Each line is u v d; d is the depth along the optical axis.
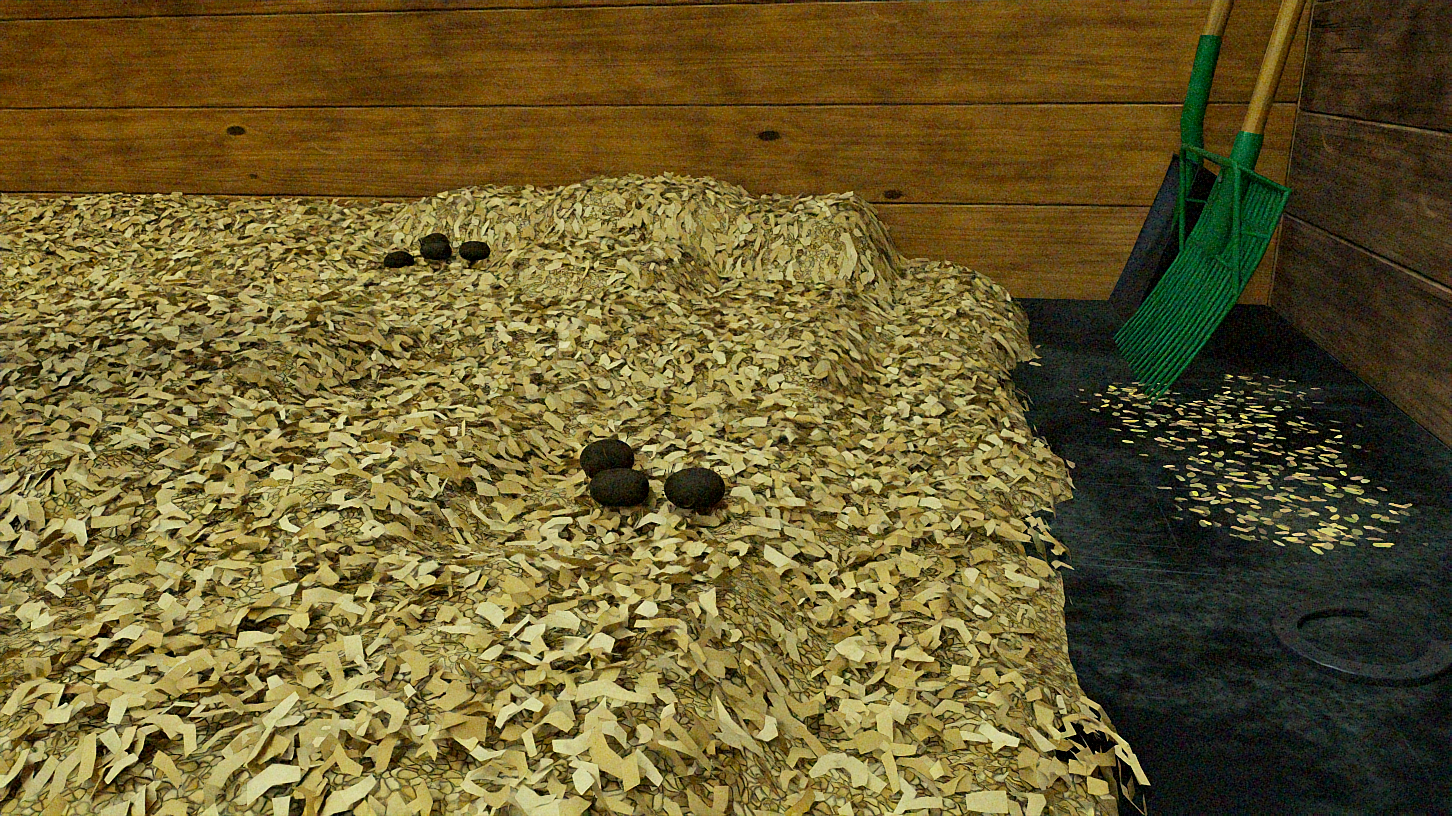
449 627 0.711
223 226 2.122
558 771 0.594
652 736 0.621
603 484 0.951
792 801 0.628
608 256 1.829
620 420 1.234
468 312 1.549
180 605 0.741
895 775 0.647
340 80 2.303
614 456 1.011
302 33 2.287
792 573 0.896
